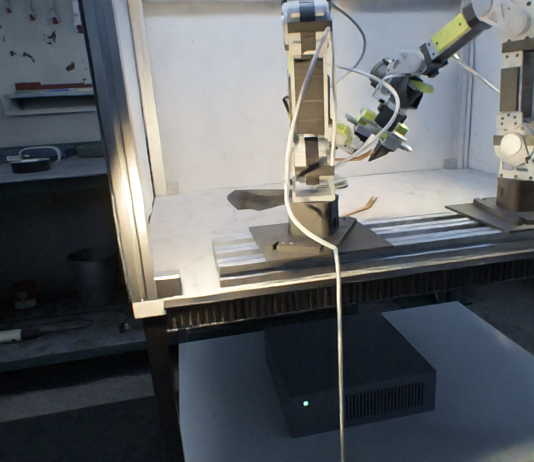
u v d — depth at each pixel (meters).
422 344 1.691
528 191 0.961
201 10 1.531
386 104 1.173
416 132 1.811
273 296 0.795
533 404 1.347
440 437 1.239
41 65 2.189
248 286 0.813
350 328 1.562
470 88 1.762
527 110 0.963
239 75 1.609
